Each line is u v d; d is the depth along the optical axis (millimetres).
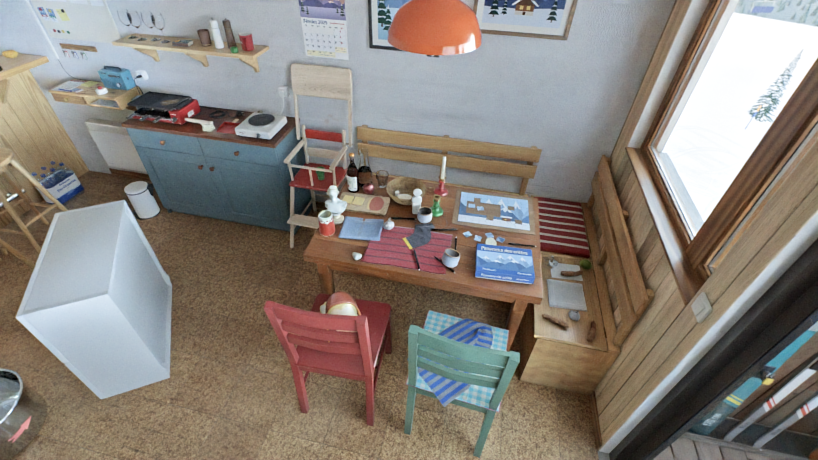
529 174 2791
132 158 3531
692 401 1526
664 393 1619
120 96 2978
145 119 2868
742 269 1226
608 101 2409
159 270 2694
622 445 1916
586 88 2389
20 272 2902
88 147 3702
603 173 2538
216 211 3258
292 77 2699
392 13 2354
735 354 1330
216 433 2088
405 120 2794
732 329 1301
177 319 2619
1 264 2958
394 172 3102
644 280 1853
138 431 2089
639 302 1754
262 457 2006
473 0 2225
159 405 2193
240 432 2094
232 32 2563
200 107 3077
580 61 2302
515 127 2646
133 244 2342
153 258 2620
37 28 2990
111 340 1983
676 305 1553
